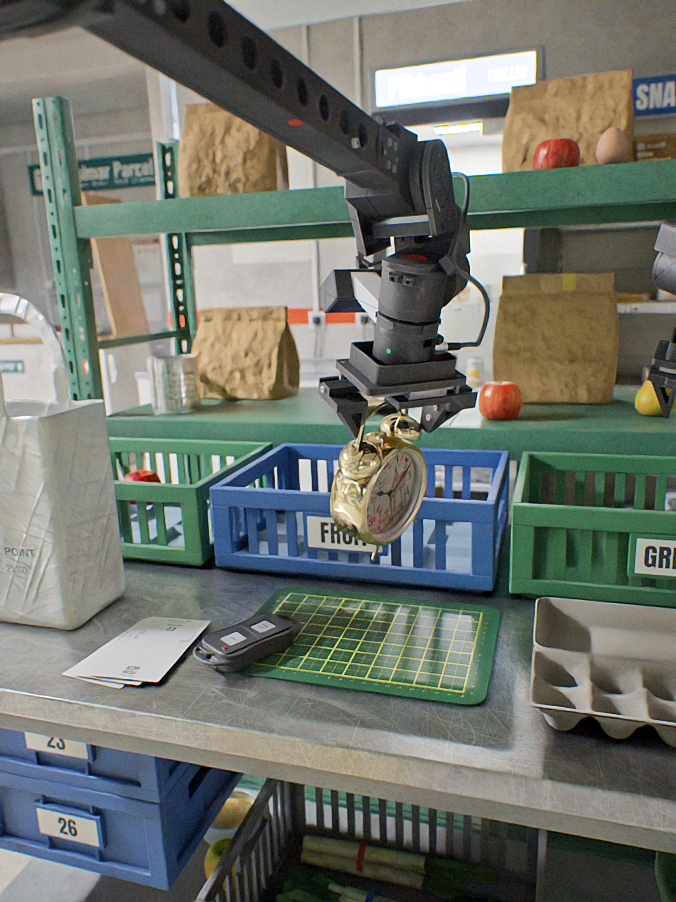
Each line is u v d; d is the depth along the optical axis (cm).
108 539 91.8
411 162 54.9
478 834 131.3
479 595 91.9
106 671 75.8
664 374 73.9
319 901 112.7
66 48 474.6
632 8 273.5
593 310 133.0
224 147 143.5
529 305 137.2
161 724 68.5
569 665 70.5
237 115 39.9
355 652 78.3
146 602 93.4
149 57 32.7
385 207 56.5
